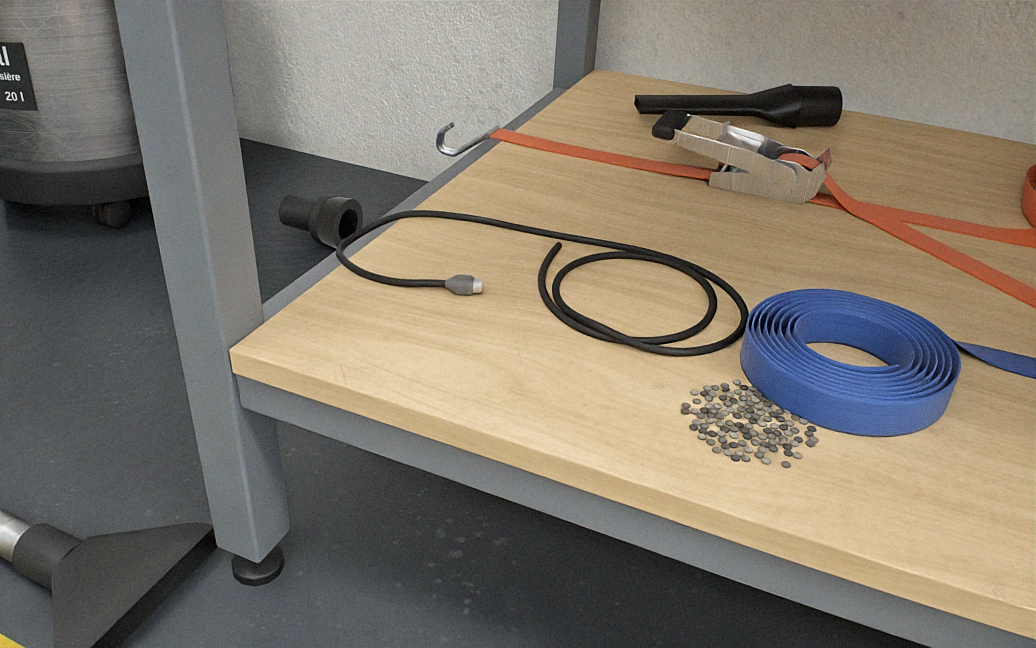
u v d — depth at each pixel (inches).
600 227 28.12
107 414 32.81
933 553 16.84
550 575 27.18
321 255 43.79
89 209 44.73
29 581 26.09
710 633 25.62
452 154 35.51
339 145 53.46
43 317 38.10
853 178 32.27
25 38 38.70
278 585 26.45
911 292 25.33
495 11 45.25
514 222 28.18
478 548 27.98
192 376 22.57
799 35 39.81
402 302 23.77
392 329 22.63
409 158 51.78
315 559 27.35
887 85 39.27
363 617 25.60
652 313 23.81
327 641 24.86
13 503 28.75
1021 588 16.13
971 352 22.25
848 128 36.78
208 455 23.95
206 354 21.91
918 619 17.01
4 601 25.40
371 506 29.35
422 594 26.38
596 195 30.19
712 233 28.05
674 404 20.45
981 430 20.09
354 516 28.94
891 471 18.79
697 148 30.48
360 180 51.65
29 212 46.46
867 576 16.89
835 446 19.42
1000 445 19.65
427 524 28.76
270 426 24.24
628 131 35.53
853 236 28.24
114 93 41.15
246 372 21.73
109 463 30.60
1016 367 22.20
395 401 20.11
